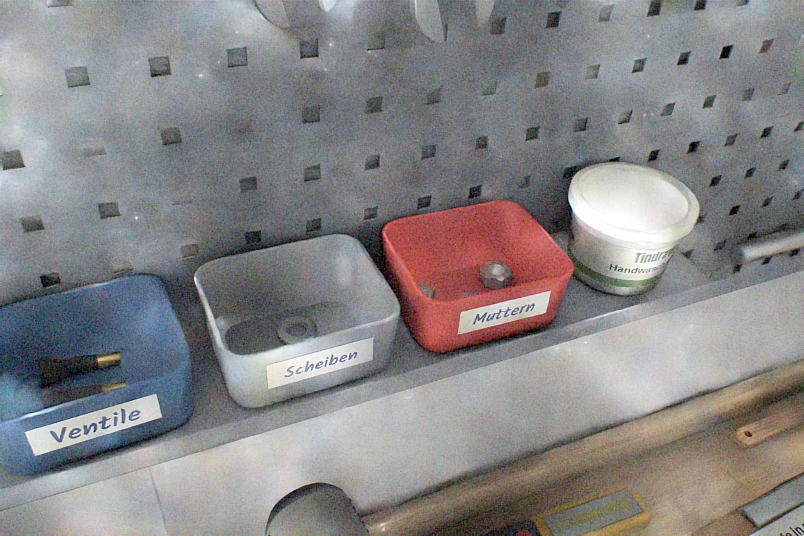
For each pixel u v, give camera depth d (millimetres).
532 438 763
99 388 397
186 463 565
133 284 419
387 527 699
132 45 347
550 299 449
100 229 398
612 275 489
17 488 352
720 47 509
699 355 804
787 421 835
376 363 421
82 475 364
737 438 814
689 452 841
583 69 470
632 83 495
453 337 437
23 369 414
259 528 658
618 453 809
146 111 369
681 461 831
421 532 733
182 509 597
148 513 582
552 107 479
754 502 780
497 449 747
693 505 787
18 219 376
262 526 658
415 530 725
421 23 357
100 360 415
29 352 413
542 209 535
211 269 433
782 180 639
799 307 834
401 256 491
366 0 381
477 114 457
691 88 522
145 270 426
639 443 816
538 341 457
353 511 495
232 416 404
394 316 404
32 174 365
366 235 480
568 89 475
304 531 470
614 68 480
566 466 776
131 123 370
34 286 403
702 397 840
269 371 386
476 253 516
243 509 631
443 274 505
